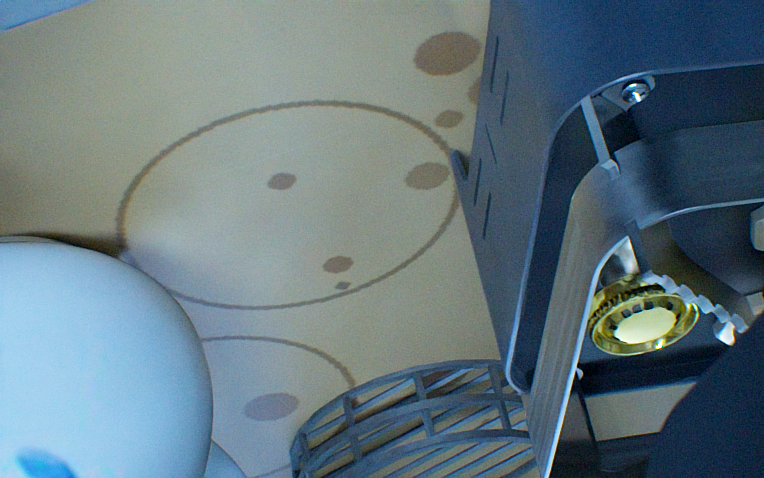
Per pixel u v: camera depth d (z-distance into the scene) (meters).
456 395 0.521
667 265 0.329
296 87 0.421
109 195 0.440
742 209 0.391
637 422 0.578
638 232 0.327
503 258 0.405
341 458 0.563
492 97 0.395
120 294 0.423
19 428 0.400
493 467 0.583
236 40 0.404
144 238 0.456
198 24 0.398
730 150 0.333
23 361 0.405
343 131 0.436
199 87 0.415
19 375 0.404
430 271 0.490
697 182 0.329
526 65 0.362
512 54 0.372
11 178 0.428
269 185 0.448
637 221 0.328
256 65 0.412
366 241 0.474
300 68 0.416
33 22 0.388
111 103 0.414
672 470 0.108
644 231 0.329
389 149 0.445
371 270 0.485
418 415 0.546
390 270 0.486
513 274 0.397
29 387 0.403
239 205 0.452
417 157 0.449
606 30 0.347
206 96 0.418
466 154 0.452
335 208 0.460
